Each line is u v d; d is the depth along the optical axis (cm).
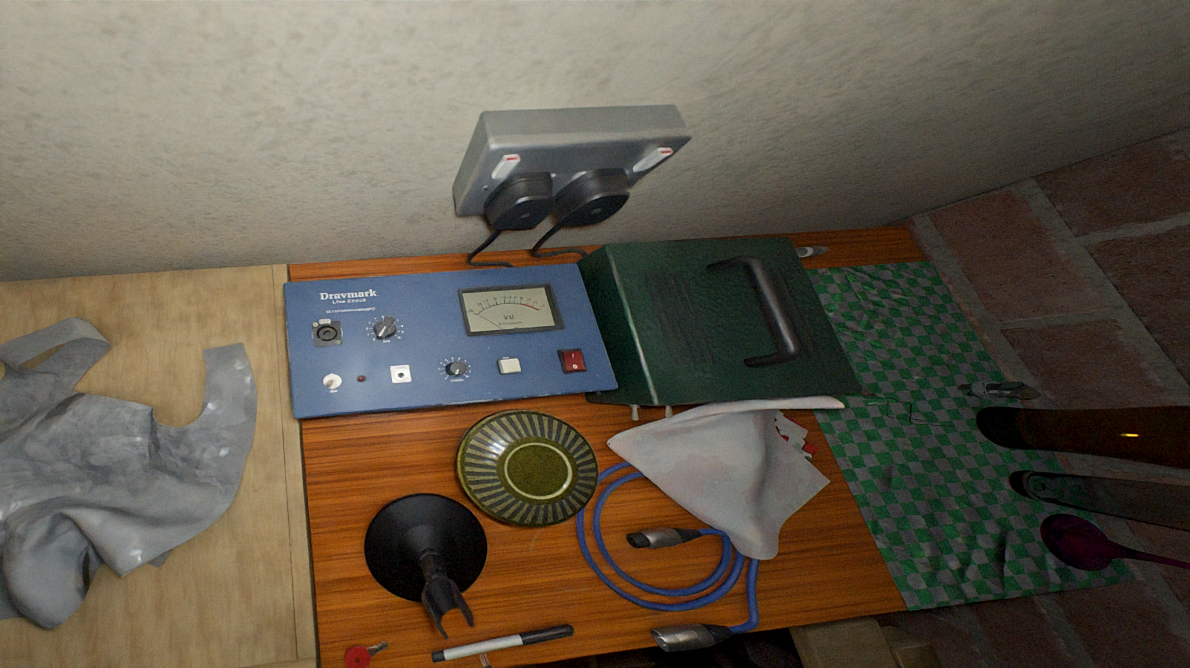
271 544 31.7
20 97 17.9
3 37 15.0
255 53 16.7
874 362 39.1
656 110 21.9
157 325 37.0
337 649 29.7
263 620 30.0
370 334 29.0
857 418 37.2
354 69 18.0
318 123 21.3
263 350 36.7
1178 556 32.8
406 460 34.2
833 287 41.7
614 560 32.5
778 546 33.4
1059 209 36.1
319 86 18.8
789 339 25.2
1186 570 32.5
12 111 18.6
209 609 30.1
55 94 17.9
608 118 21.5
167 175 24.9
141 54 16.3
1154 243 32.0
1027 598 41.0
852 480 35.4
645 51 18.4
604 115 21.6
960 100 24.3
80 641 29.1
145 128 20.6
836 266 42.6
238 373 35.4
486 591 31.3
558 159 22.3
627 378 29.8
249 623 29.9
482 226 37.6
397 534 30.9
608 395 32.4
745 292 30.1
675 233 44.6
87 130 20.3
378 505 33.0
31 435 30.3
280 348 36.8
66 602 24.7
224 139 22.0
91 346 36.0
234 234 34.5
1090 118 27.7
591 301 33.6
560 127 21.2
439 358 28.6
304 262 43.4
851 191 37.0
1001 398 36.4
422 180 28.2
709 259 30.9
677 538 31.6
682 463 32.8
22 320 36.5
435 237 39.4
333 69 17.8
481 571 30.9
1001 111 25.9
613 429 35.9
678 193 34.1
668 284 30.0
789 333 25.2
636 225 41.0
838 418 37.1
